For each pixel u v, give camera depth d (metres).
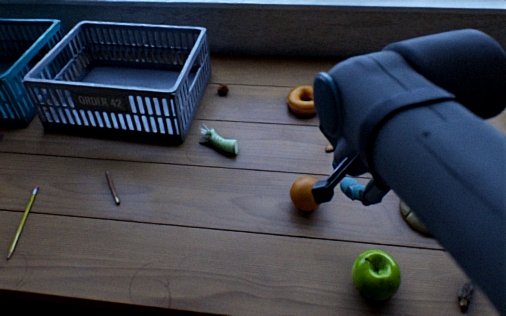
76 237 0.820
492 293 0.179
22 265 0.777
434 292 0.708
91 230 0.832
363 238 0.795
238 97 1.160
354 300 0.702
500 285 0.173
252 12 1.261
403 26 1.226
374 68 0.302
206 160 0.973
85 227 0.838
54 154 1.008
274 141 1.015
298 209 0.853
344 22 1.242
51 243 0.812
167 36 1.200
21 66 1.063
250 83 1.211
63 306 1.465
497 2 1.150
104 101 0.980
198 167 0.956
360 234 0.802
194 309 0.700
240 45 1.341
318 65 1.273
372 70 0.300
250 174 0.933
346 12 1.221
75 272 0.762
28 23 1.253
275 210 0.853
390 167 0.245
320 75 0.319
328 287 0.722
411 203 0.231
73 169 0.966
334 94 0.298
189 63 1.020
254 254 0.777
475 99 0.301
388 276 0.666
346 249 0.778
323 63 1.281
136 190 0.909
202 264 0.764
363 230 0.809
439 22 1.203
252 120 1.080
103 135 1.056
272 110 1.109
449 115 0.246
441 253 0.764
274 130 1.046
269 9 1.247
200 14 1.288
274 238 0.802
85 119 1.102
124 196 0.897
